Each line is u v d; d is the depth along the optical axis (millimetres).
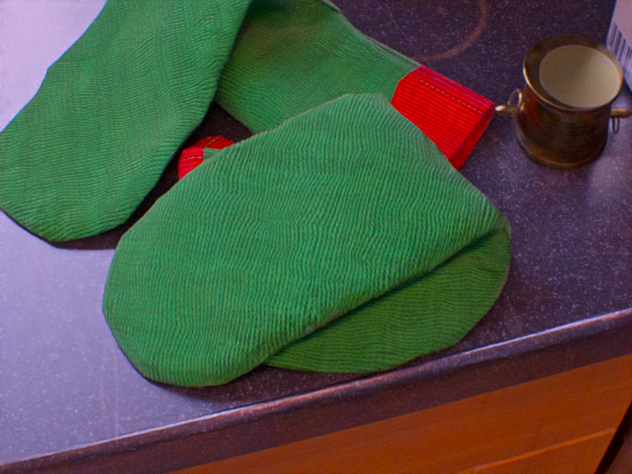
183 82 525
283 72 532
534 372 503
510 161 530
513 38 571
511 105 526
